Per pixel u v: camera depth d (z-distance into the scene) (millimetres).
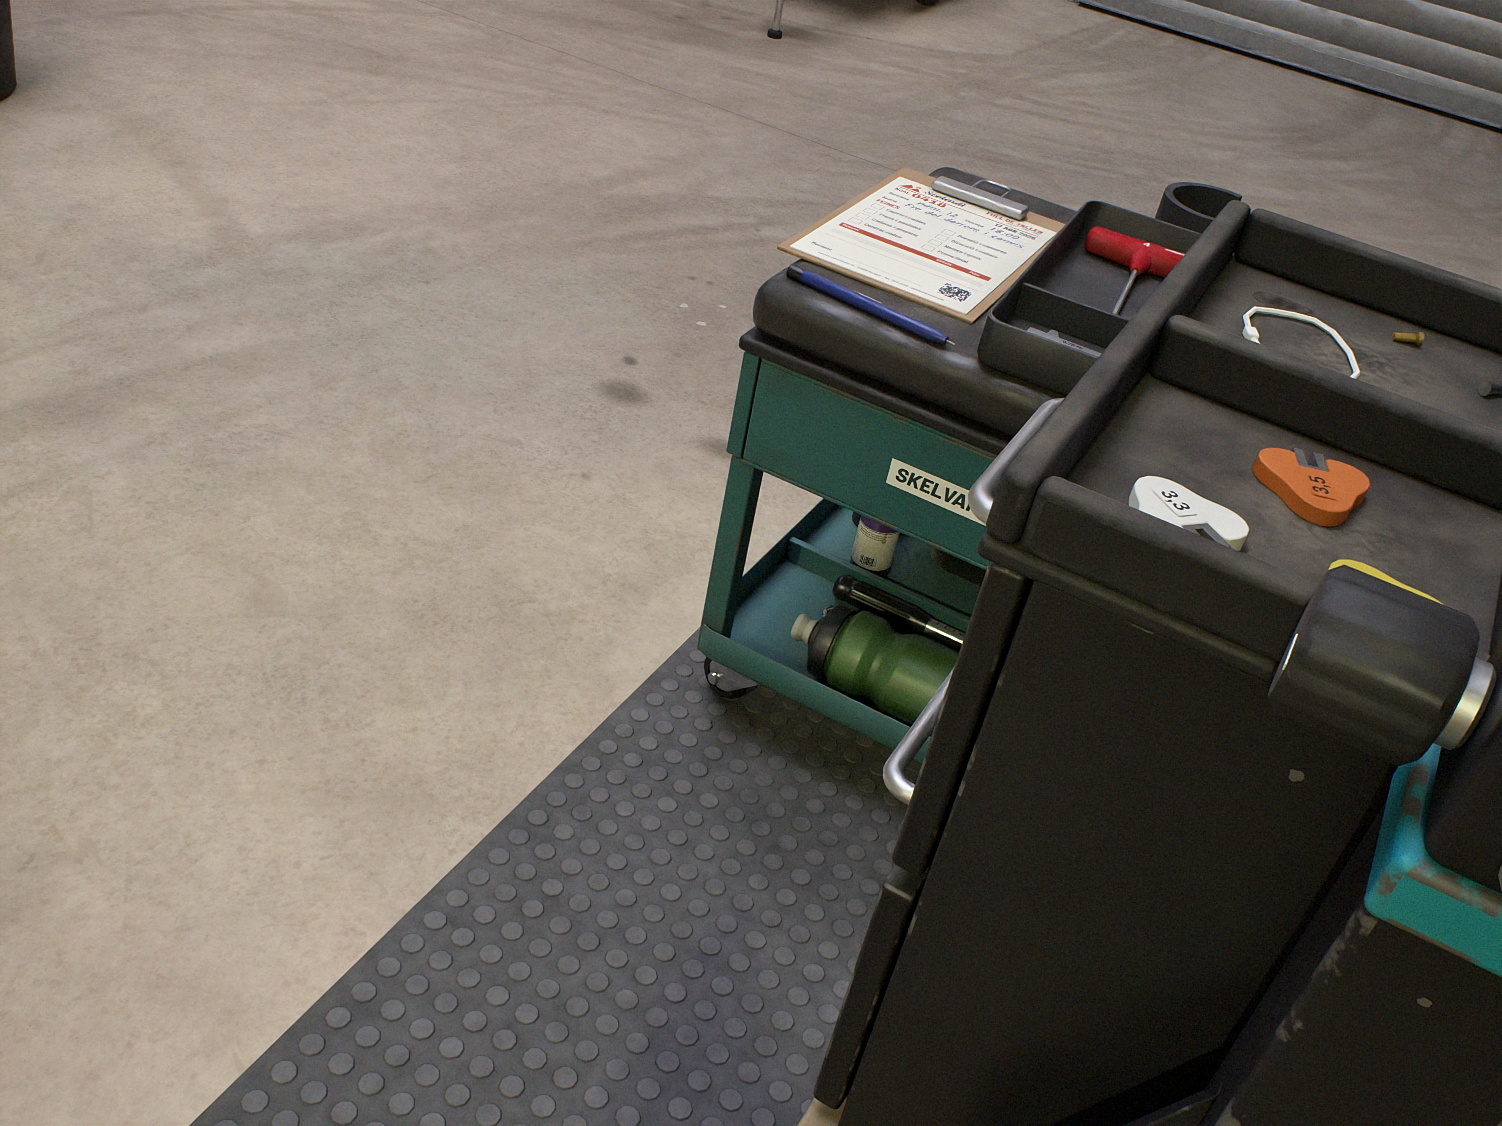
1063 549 425
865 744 1277
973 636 464
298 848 1082
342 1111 913
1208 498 481
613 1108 948
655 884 1108
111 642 1227
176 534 1359
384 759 1170
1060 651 448
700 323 1897
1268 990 445
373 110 2314
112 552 1323
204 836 1076
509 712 1239
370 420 1575
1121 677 441
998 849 501
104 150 2022
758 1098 972
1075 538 421
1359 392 511
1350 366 589
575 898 1083
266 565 1345
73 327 1628
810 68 2893
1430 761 375
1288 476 488
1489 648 435
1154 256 1110
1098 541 418
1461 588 461
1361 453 521
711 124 2528
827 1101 624
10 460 1409
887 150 2572
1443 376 597
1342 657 338
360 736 1187
